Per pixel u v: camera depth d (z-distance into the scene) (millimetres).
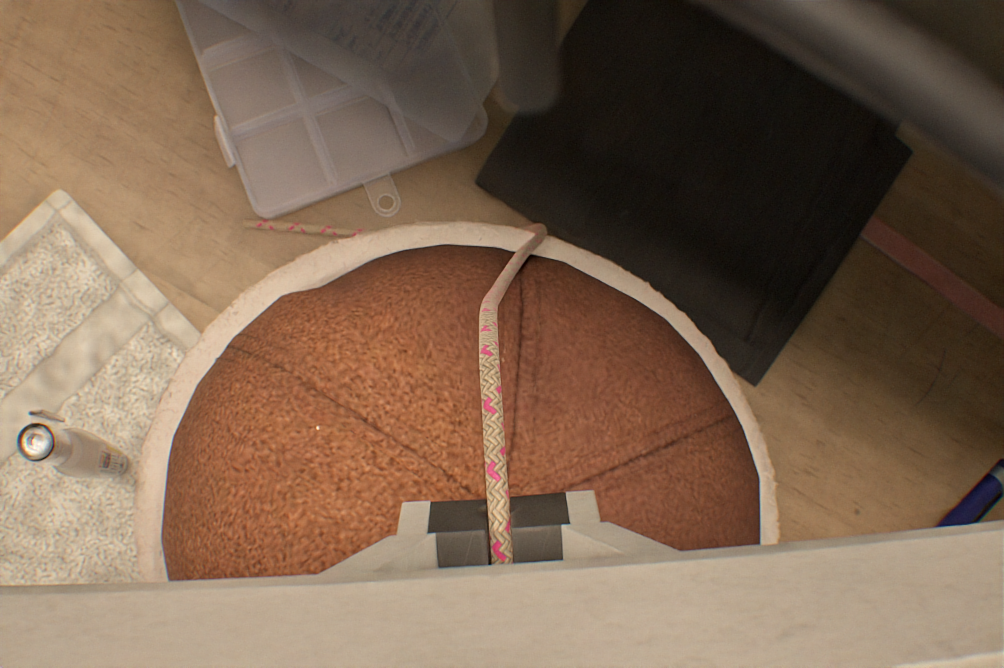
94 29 505
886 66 52
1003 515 519
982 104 53
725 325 513
